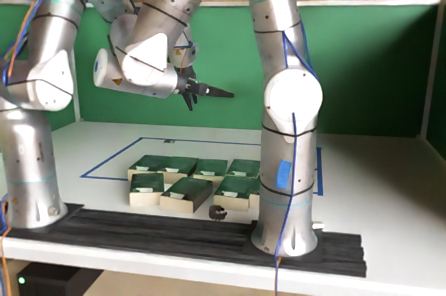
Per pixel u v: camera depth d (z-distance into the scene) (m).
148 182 1.380
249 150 1.879
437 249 1.064
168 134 2.144
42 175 1.097
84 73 2.341
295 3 0.921
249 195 1.289
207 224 1.130
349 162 1.719
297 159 0.917
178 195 1.277
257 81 2.158
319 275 0.955
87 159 1.757
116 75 1.045
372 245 1.083
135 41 0.915
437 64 1.927
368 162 1.719
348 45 2.021
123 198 1.370
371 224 1.195
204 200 1.343
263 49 0.946
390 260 1.015
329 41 2.033
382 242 1.098
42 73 0.977
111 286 1.750
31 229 1.090
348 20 1.990
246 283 1.007
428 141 1.998
